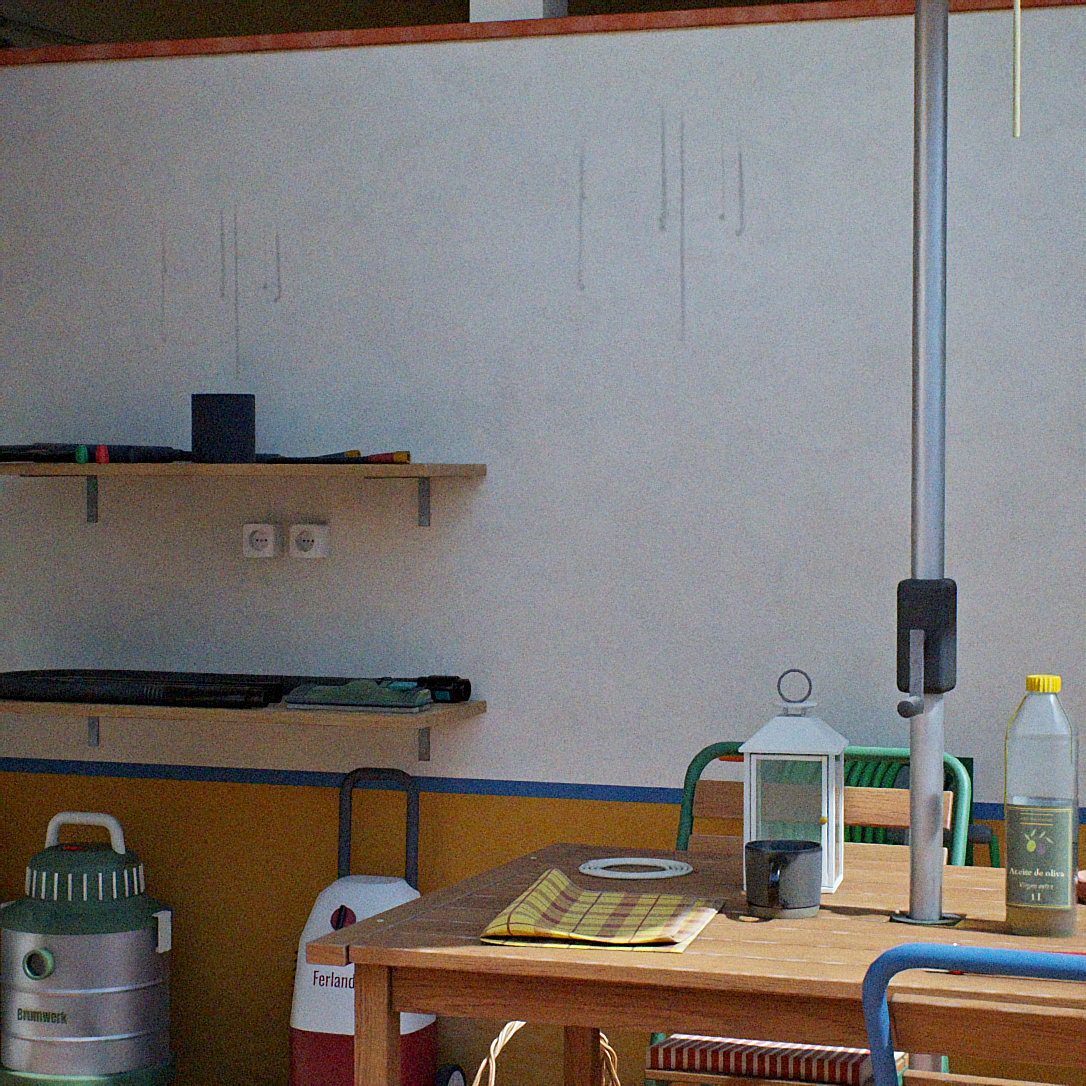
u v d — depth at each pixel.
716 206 4.914
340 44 5.150
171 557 5.328
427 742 5.144
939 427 3.054
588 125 4.995
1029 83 4.710
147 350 5.331
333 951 2.914
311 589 5.224
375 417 5.165
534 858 3.523
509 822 5.096
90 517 5.382
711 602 4.943
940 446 3.056
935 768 3.067
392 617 5.166
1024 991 2.666
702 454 4.939
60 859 5.094
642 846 5.005
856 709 4.854
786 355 4.878
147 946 5.095
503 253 5.062
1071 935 2.974
